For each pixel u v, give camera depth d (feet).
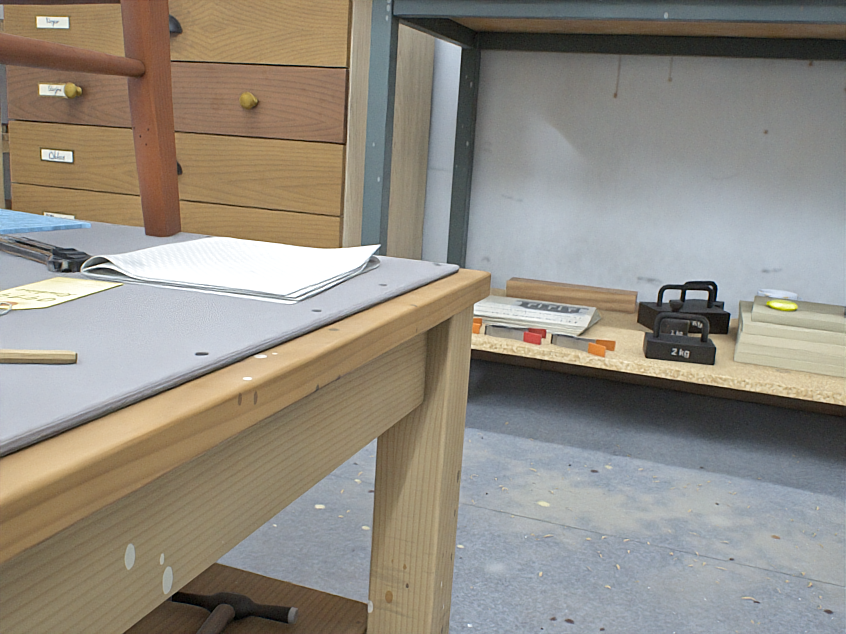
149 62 2.253
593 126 6.466
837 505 4.601
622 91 6.344
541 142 6.628
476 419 5.616
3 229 2.273
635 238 6.512
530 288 6.396
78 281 1.697
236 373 1.222
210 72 5.671
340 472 4.599
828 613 3.489
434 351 2.179
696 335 5.584
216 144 5.759
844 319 4.898
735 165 6.164
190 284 1.692
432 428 2.223
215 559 1.336
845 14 4.091
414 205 6.775
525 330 5.196
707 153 6.216
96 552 1.063
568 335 5.077
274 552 3.691
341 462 1.756
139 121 2.314
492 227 6.897
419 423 2.234
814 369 4.797
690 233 6.363
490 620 3.280
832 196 5.979
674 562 3.841
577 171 6.572
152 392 1.091
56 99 6.160
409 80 6.320
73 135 6.167
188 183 5.896
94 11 5.903
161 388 1.107
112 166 6.096
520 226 6.813
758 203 6.157
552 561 3.775
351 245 5.749
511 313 5.574
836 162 5.930
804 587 3.694
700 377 4.646
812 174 5.997
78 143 6.164
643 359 4.851
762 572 3.803
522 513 4.242
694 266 6.397
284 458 1.511
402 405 2.061
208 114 5.737
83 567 1.044
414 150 6.611
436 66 6.810
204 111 5.743
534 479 4.680
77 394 1.026
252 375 1.218
